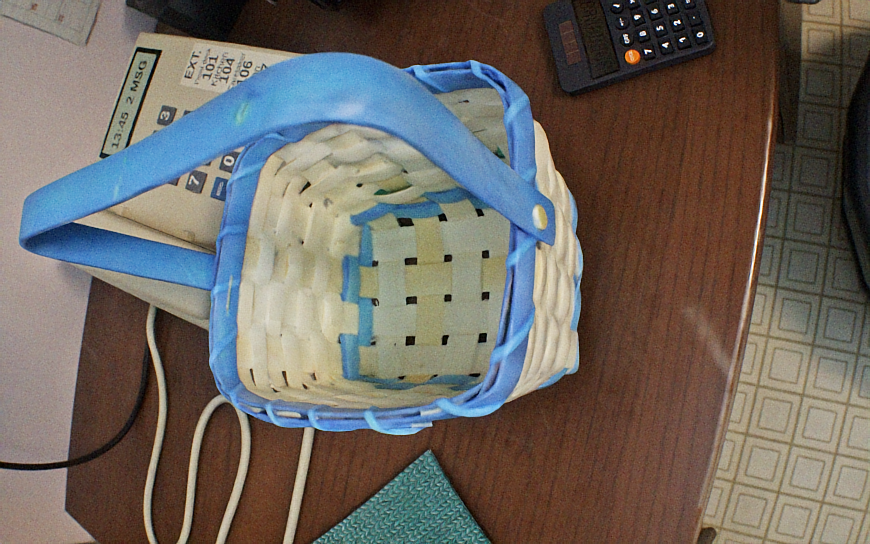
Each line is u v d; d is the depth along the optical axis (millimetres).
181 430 520
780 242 959
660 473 322
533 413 364
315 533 433
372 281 426
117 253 304
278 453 459
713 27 334
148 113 499
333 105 158
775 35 315
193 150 182
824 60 939
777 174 972
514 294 242
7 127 522
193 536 500
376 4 467
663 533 316
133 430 558
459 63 278
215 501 489
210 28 539
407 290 415
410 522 391
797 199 950
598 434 343
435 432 395
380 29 461
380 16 463
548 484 353
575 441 349
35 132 549
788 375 927
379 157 363
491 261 387
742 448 950
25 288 568
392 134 167
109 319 599
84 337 624
